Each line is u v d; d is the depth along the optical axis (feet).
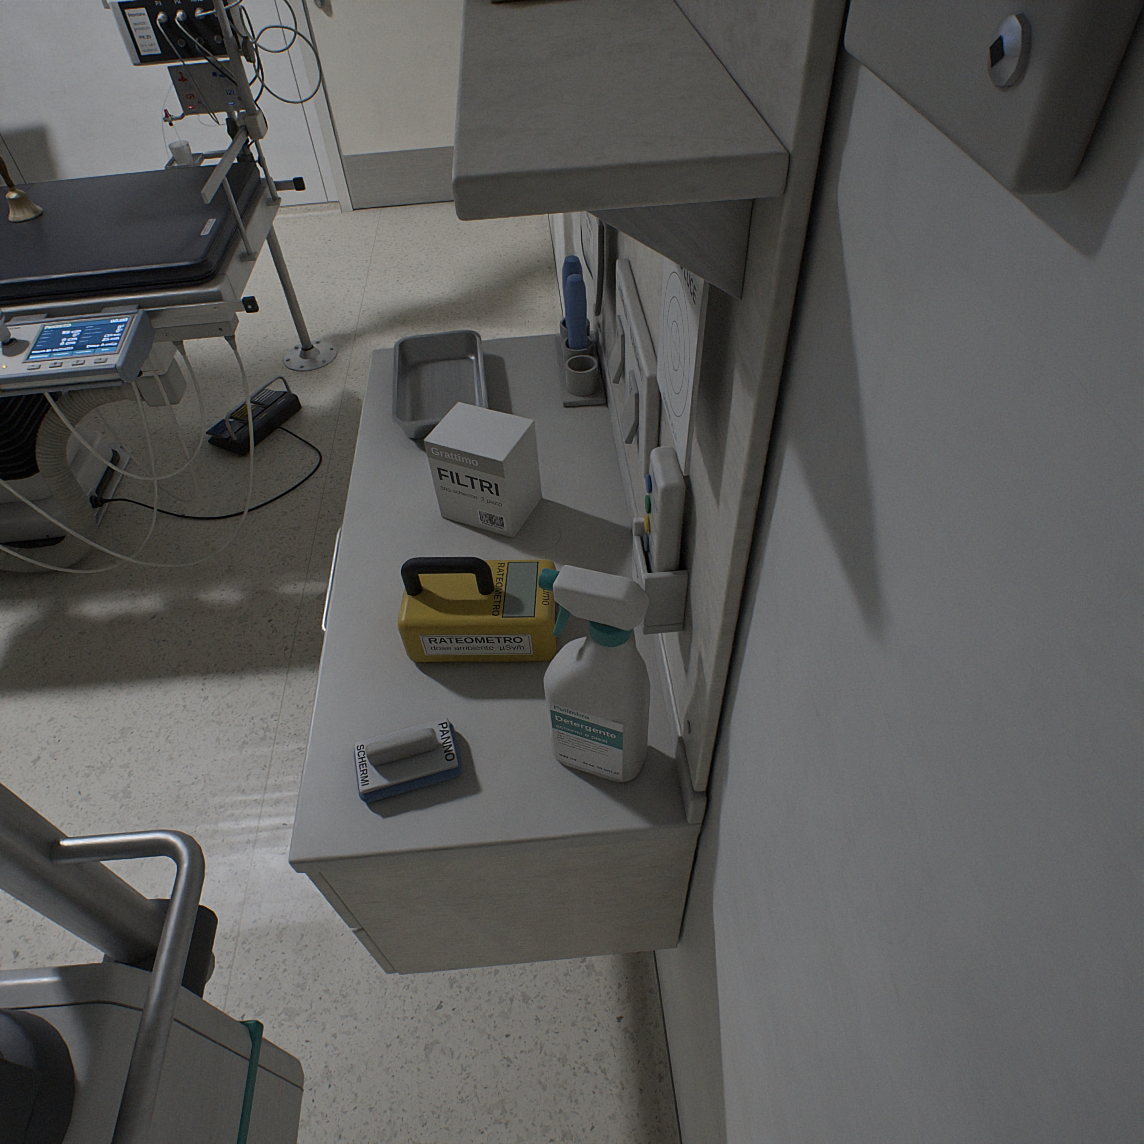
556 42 1.379
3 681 6.664
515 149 1.031
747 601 1.662
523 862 2.597
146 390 6.629
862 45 0.757
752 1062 2.039
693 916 2.933
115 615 7.120
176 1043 1.356
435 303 10.689
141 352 5.396
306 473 8.360
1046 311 0.603
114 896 1.484
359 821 2.478
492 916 2.961
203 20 6.859
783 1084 1.710
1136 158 0.495
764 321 1.177
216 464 8.540
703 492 1.763
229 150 5.790
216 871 5.457
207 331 5.854
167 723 6.306
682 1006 3.565
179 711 6.380
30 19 10.556
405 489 3.545
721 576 1.654
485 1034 4.700
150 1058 1.099
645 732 2.404
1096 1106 0.620
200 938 1.715
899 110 0.802
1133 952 0.565
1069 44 0.480
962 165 0.698
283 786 5.883
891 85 0.711
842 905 1.217
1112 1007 0.593
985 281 0.681
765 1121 1.935
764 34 1.044
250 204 6.558
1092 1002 0.617
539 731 2.670
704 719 2.020
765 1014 1.835
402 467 3.651
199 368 9.875
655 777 2.535
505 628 2.699
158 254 5.622
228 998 4.893
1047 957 0.676
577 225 5.811
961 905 0.827
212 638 6.885
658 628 2.210
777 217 1.069
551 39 1.394
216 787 5.900
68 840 1.326
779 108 1.016
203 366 9.902
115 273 5.517
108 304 5.605
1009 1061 0.752
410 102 11.801
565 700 2.257
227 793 5.863
